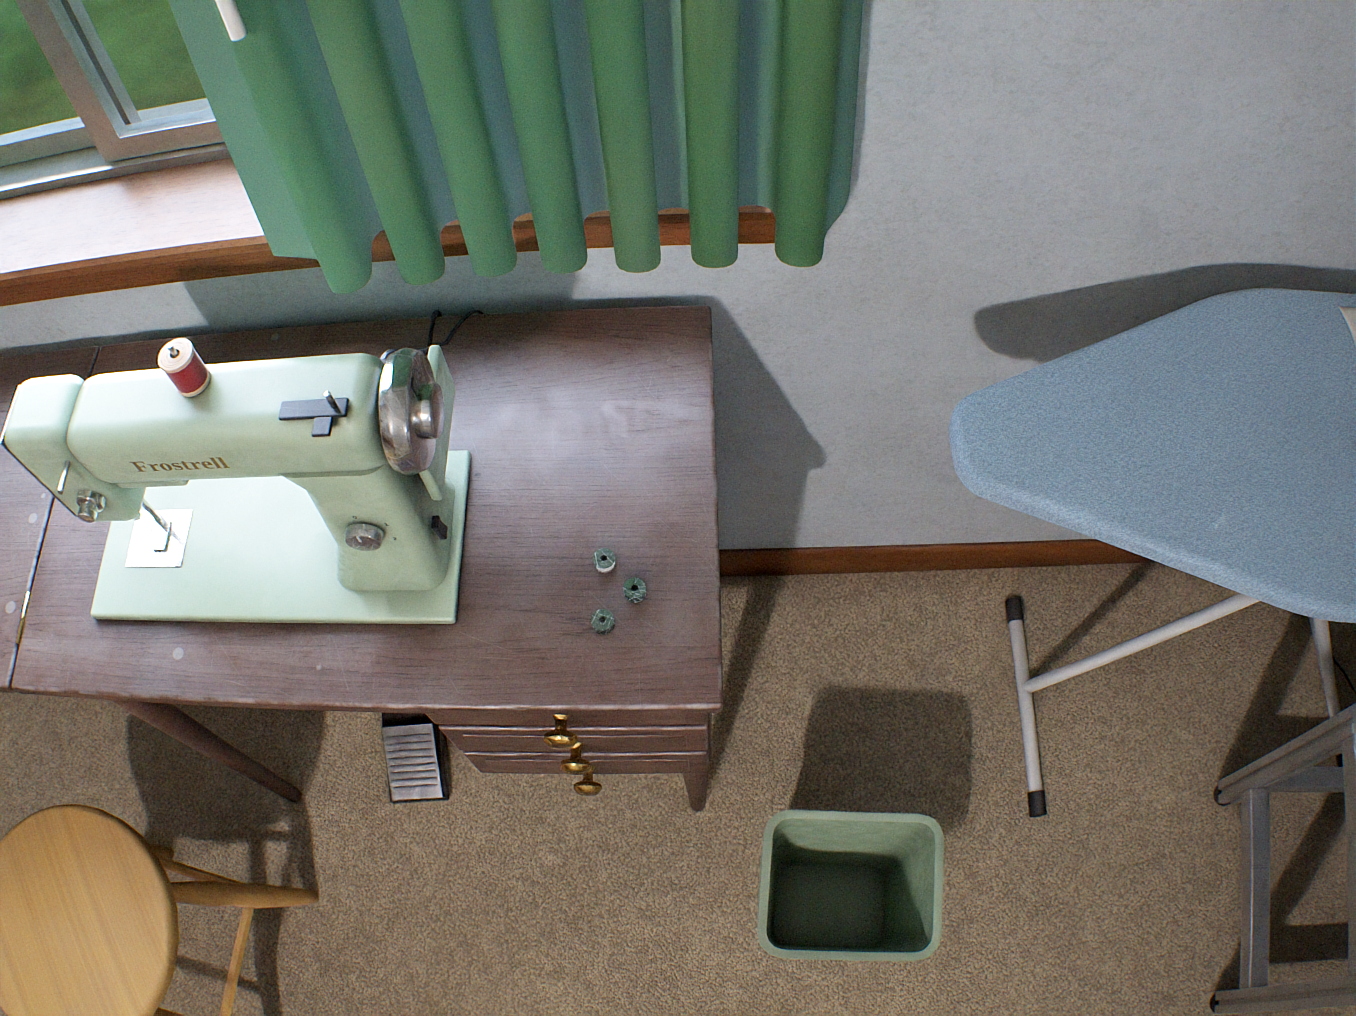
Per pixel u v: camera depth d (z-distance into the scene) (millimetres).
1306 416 867
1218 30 753
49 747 1649
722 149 735
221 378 747
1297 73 782
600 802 1597
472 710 893
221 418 732
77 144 1030
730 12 624
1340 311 927
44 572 964
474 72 684
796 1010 1432
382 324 1091
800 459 1441
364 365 748
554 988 1458
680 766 1161
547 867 1550
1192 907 1458
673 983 1459
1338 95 797
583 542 961
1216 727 1600
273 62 636
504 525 972
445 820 1590
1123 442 860
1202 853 1500
